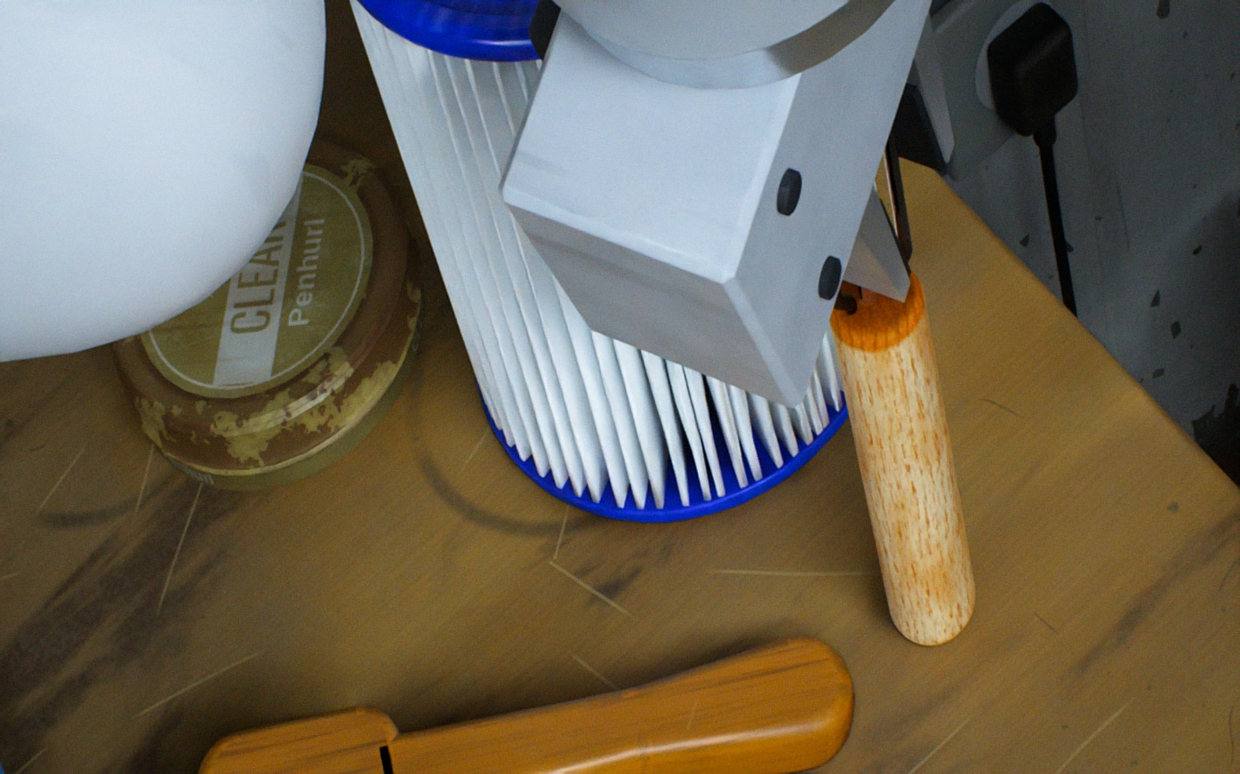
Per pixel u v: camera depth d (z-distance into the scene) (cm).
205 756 61.7
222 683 69.2
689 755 62.6
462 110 60.2
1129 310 155.2
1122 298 154.2
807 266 47.2
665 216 44.5
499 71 58.9
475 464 70.9
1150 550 65.3
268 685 68.8
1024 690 64.2
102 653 70.4
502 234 62.8
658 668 66.6
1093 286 151.9
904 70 49.4
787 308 46.8
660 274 45.1
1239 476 170.0
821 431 68.3
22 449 74.4
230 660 69.5
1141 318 156.3
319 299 71.6
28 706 70.1
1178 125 149.5
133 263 33.7
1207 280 158.6
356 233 72.4
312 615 69.6
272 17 33.2
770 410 67.8
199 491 72.4
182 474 72.8
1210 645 63.6
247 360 71.1
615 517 68.7
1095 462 66.8
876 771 64.0
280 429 70.2
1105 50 142.5
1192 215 154.5
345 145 77.4
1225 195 155.5
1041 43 126.9
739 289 44.5
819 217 47.1
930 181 72.3
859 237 53.6
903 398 59.2
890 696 64.9
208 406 70.6
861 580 66.6
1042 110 128.6
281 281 72.2
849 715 63.5
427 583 69.3
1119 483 66.4
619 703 62.9
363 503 71.0
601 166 45.0
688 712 62.9
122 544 72.1
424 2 59.1
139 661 70.1
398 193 76.1
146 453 73.4
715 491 68.1
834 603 66.5
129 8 31.4
